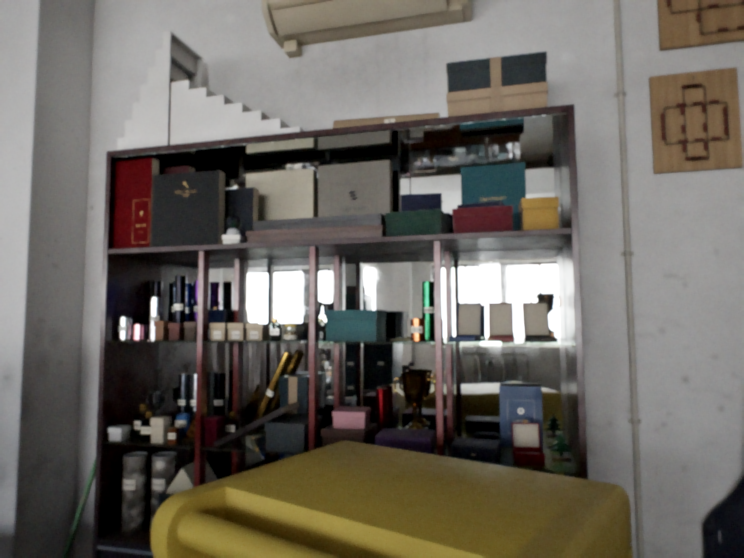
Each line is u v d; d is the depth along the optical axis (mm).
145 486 2162
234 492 1225
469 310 1988
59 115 2492
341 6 2177
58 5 2503
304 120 2375
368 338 1919
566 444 1812
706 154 1934
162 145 2201
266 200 2260
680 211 1962
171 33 2240
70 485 2498
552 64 2119
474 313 1978
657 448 1922
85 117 2644
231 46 2499
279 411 1942
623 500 1172
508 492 1169
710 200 1939
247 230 2125
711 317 1910
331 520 1056
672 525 1892
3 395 2285
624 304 1986
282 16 2244
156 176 2153
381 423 2095
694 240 1943
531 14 2155
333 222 1954
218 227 2075
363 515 1051
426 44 2258
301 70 2397
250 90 2456
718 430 1878
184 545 1149
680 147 1958
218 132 2138
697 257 1936
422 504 1105
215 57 2516
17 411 2260
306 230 1966
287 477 1302
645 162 2005
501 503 1104
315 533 1079
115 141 2626
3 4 2453
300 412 2144
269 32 2300
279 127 2071
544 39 2134
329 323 1952
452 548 903
